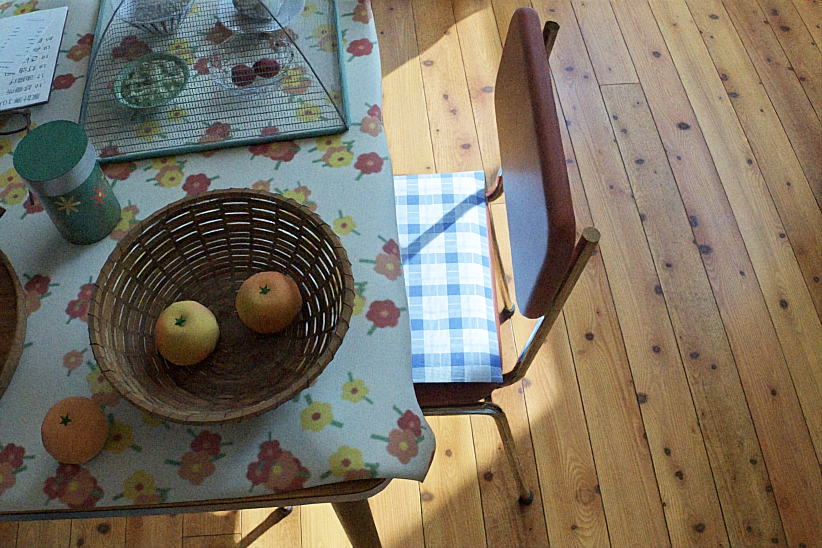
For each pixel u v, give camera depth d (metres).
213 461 0.726
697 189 1.753
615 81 1.939
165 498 0.707
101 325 0.736
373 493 0.725
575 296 1.615
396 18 2.083
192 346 0.742
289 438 0.729
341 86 0.972
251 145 0.933
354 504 0.908
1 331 0.797
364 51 1.006
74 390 0.768
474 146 1.835
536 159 0.807
